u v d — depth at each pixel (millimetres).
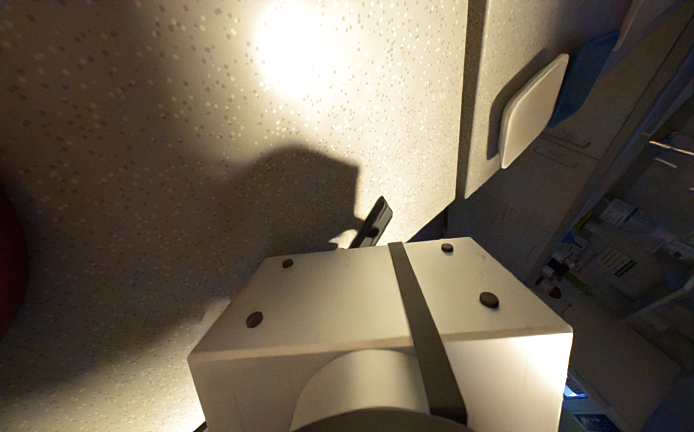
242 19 89
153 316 133
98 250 102
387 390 54
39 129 76
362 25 114
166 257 120
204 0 81
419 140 182
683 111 972
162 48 81
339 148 145
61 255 96
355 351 66
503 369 66
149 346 142
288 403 71
